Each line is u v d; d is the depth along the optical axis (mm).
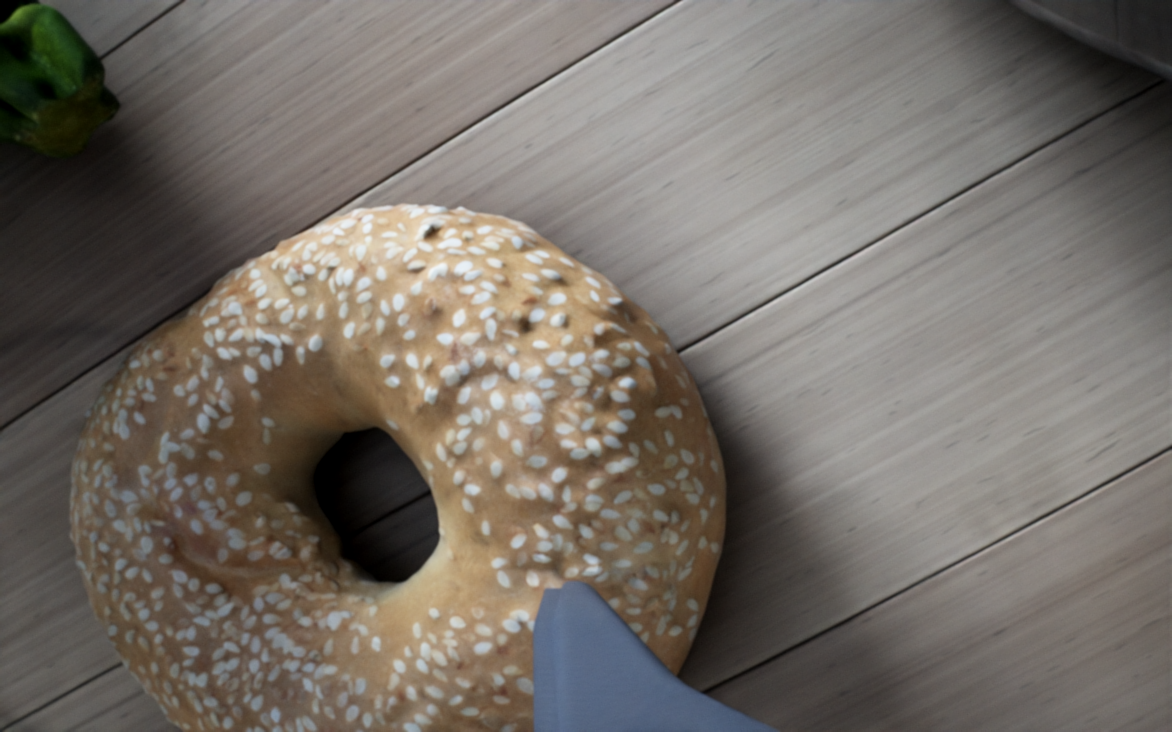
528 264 189
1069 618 191
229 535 196
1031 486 193
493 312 183
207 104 223
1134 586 189
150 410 200
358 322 191
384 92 216
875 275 198
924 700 196
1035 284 193
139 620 197
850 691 199
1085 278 191
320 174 218
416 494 214
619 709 63
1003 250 194
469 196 212
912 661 197
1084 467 191
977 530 194
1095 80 191
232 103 222
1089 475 191
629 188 206
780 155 201
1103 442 190
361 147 216
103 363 227
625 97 207
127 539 197
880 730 198
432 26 214
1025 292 193
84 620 228
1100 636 190
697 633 204
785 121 201
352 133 217
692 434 187
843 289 199
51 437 230
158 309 225
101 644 228
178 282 224
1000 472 194
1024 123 193
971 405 195
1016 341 193
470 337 183
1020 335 193
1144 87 189
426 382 186
